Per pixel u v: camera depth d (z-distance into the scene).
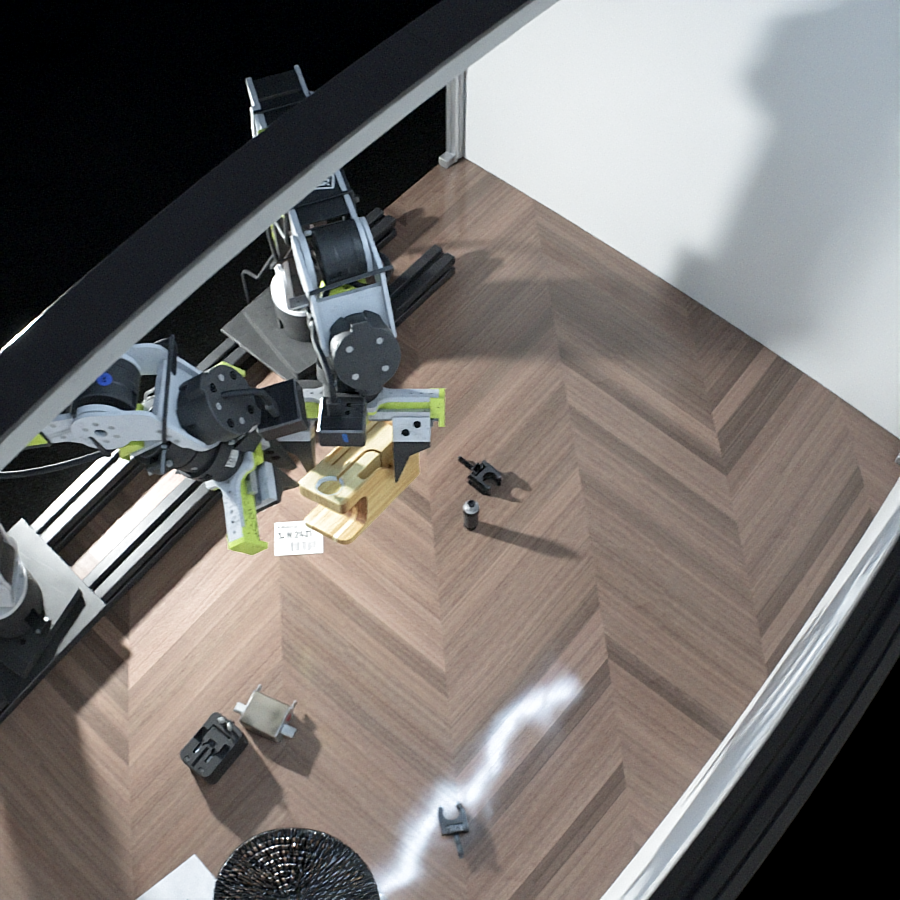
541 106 1.548
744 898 0.943
